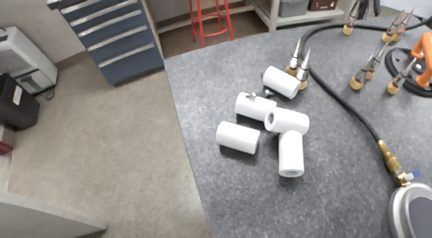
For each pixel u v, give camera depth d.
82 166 1.498
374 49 0.555
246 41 0.564
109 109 1.695
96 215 1.352
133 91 1.757
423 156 0.420
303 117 0.409
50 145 1.587
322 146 0.435
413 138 0.438
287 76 0.452
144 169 1.474
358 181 0.404
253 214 0.388
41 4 1.426
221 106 0.479
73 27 1.146
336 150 0.431
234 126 0.409
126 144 1.556
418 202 0.358
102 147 1.555
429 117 0.461
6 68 1.493
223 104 0.481
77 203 1.385
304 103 0.477
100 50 1.378
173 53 1.922
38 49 1.645
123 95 1.746
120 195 1.405
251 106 0.428
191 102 0.486
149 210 1.363
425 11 1.235
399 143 0.434
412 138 0.438
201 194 0.404
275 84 0.460
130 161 1.501
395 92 0.476
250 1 1.972
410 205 0.357
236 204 0.395
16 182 1.461
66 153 1.549
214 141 0.446
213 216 0.388
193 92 0.497
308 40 0.565
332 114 0.465
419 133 0.443
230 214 0.389
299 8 1.749
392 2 1.275
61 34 1.672
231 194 0.403
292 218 0.383
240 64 0.528
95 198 1.399
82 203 1.385
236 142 0.403
